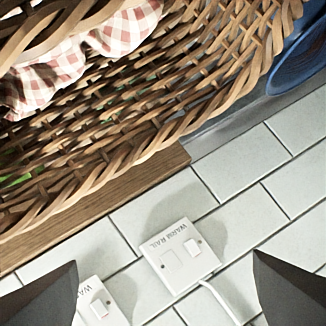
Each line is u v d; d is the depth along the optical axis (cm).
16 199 52.0
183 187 86.8
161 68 57.9
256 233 85.6
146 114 56.3
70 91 55.5
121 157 54.5
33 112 65.0
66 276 20.4
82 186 53.0
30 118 54.6
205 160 89.1
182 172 87.7
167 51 58.7
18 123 53.8
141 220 83.7
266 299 19.8
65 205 53.1
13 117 50.3
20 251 77.9
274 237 85.9
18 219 51.1
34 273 78.2
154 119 56.5
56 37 29.5
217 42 57.2
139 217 83.8
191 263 80.8
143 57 58.1
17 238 78.5
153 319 78.5
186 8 58.4
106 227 82.3
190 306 79.8
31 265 78.6
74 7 29.5
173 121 56.7
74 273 21.7
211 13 56.5
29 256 77.9
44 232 79.4
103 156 54.8
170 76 57.7
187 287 79.6
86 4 29.7
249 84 57.1
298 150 92.5
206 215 85.8
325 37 85.2
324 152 93.1
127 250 81.5
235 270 82.9
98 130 55.3
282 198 88.7
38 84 49.1
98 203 82.3
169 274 79.7
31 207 51.6
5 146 53.1
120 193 83.4
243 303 81.2
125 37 49.6
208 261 81.4
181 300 80.0
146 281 80.3
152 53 58.0
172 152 87.4
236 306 80.8
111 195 83.1
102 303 76.3
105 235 81.8
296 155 92.4
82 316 75.7
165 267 80.0
